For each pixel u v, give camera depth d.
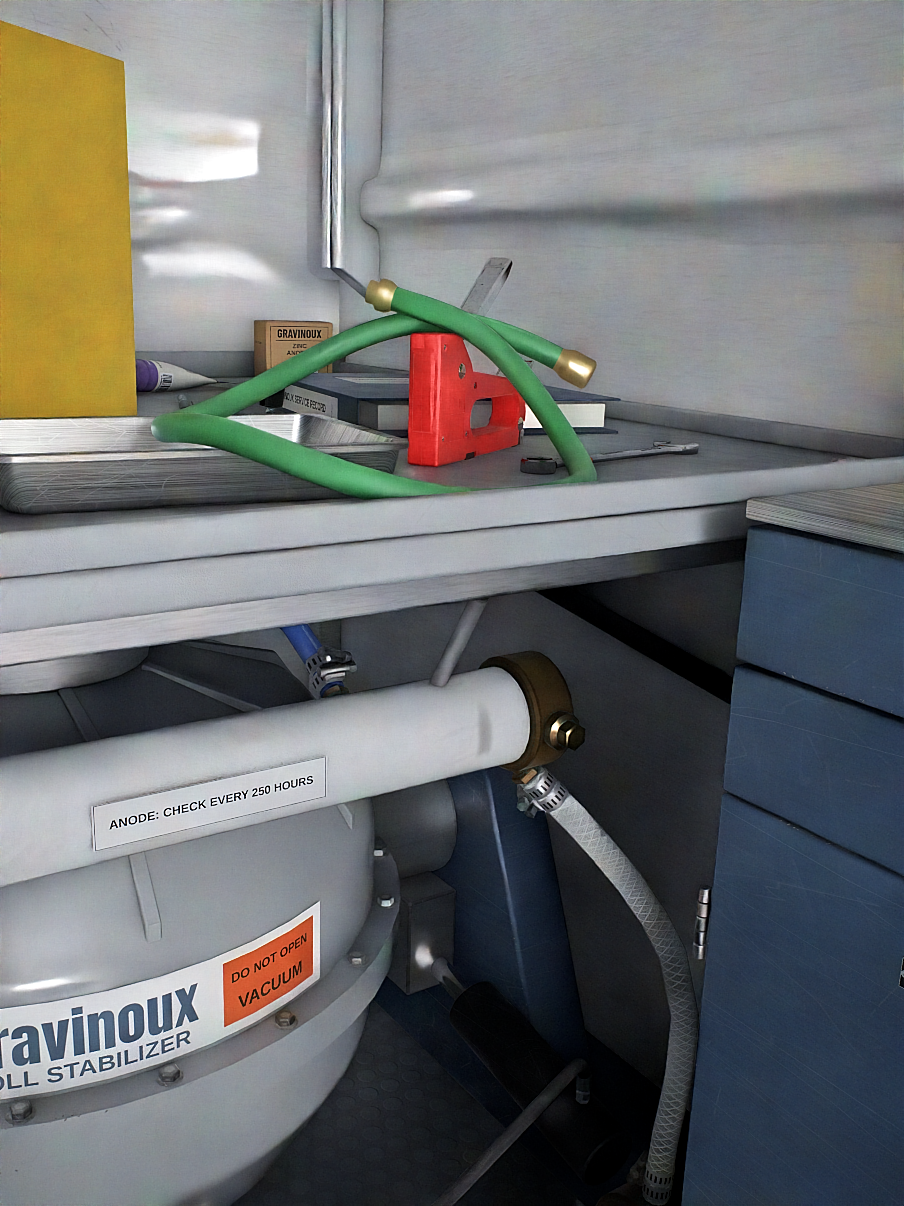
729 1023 0.745
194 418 0.664
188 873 0.866
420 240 1.511
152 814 0.683
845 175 0.940
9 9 1.379
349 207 1.556
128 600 0.536
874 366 0.986
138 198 1.512
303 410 1.135
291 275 1.656
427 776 0.803
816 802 0.666
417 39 1.469
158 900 0.848
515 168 1.285
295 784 0.735
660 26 1.136
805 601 0.655
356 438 0.782
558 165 1.224
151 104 1.494
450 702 0.808
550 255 1.310
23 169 0.871
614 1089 1.230
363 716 0.771
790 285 1.046
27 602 0.510
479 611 0.770
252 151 1.583
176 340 1.584
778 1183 0.727
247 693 1.046
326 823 0.987
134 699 0.967
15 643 0.589
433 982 1.275
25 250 0.883
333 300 1.701
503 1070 1.139
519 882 1.231
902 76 0.933
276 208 1.620
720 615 1.164
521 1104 1.120
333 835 0.989
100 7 1.434
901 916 0.628
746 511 0.683
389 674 1.717
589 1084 1.077
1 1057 0.800
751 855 0.712
